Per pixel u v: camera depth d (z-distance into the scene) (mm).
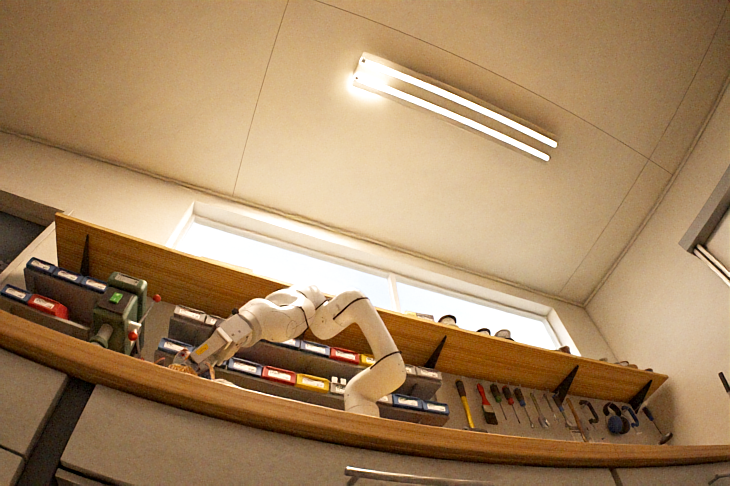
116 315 1021
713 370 1705
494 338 1682
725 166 1911
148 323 1430
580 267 2707
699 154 2125
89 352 513
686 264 2083
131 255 1427
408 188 2375
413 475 569
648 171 2304
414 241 2569
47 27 1787
